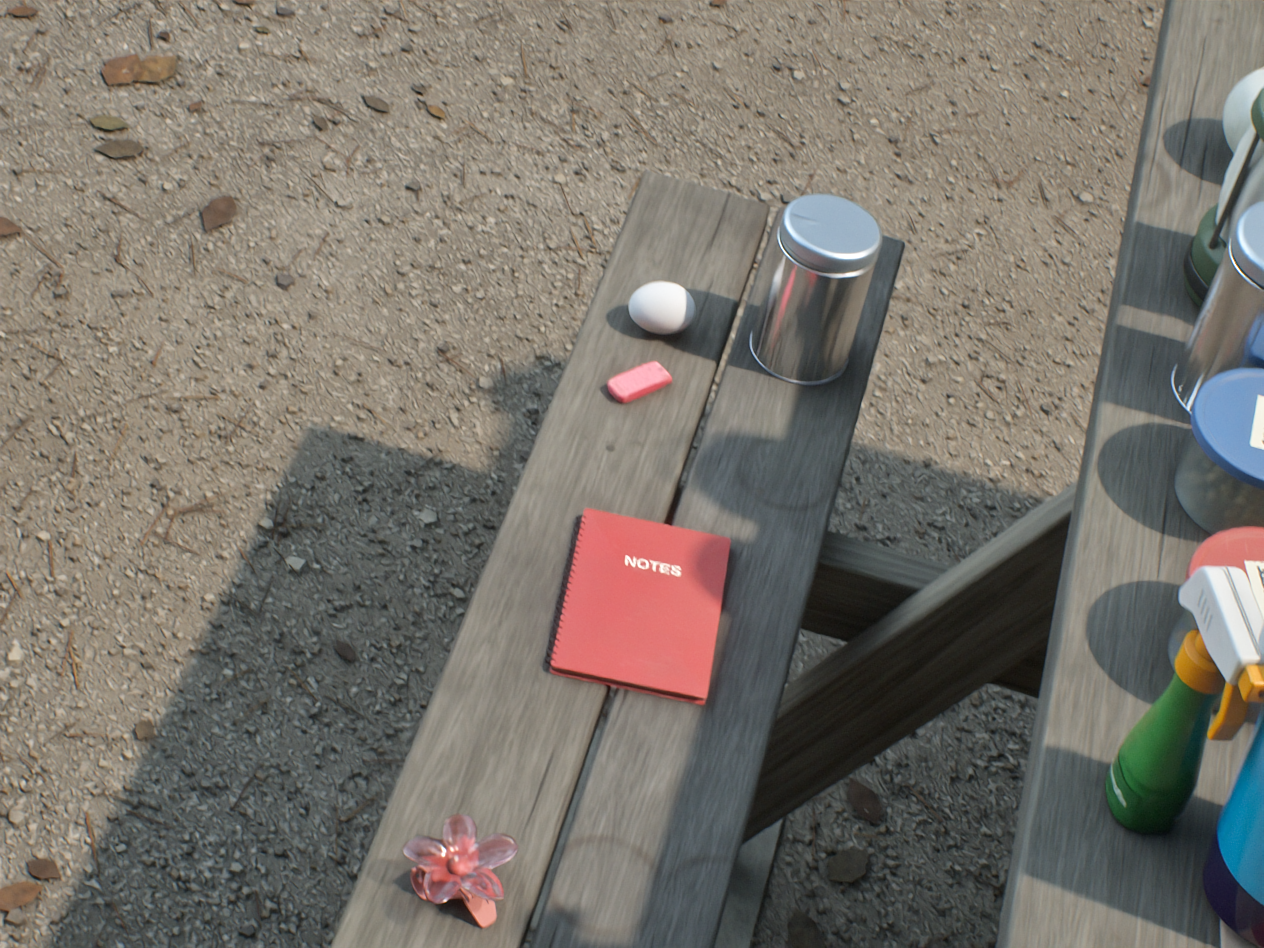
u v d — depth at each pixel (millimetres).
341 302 2821
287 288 2823
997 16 3399
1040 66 3336
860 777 2474
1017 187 3153
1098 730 1558
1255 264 1671
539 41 3205
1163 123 1999
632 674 1926
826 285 2111
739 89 3199
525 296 2875
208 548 2545
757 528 2065
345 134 3017
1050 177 3177
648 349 2191
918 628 2076
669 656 1944
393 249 2895
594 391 2145
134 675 2421
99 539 2532
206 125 2992
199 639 2464
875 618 2136
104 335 2728
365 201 2944
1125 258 1880
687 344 2203
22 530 2524
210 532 2560
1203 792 1537
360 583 2545
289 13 3157
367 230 2910
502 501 2652
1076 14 3430
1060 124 3256
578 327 2854
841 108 3208
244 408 2686
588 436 2107
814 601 2140
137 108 2990
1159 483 1717
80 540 2522
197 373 2711
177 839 2304
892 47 3314
